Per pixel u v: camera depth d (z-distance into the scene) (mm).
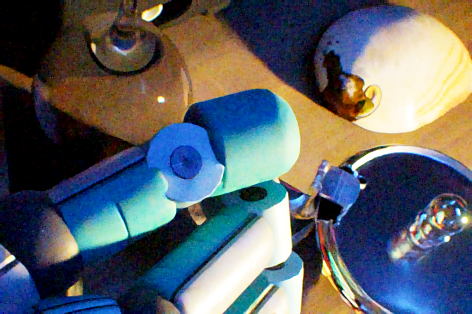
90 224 173
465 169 360
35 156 442
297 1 535
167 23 477
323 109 503
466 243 345
